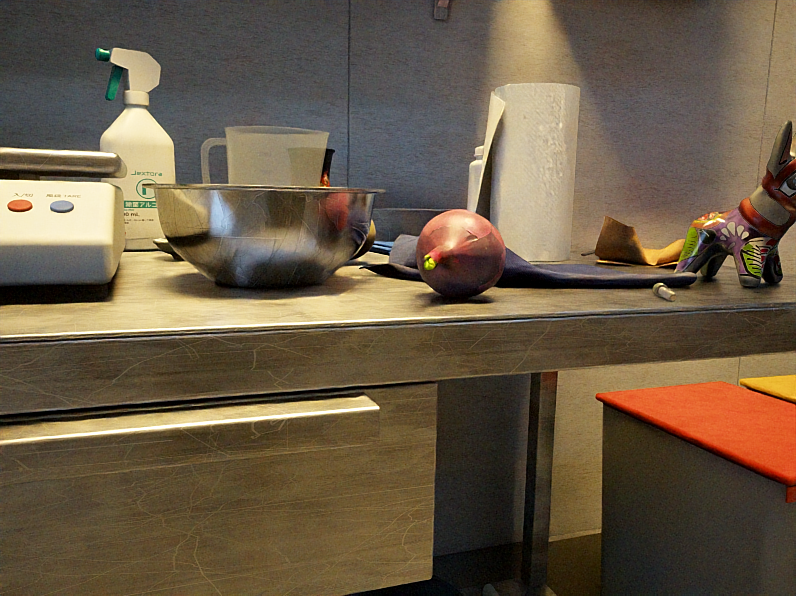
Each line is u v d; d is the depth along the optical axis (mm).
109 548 424
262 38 1109
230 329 424
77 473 378
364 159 1196
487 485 1383
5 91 997
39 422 393
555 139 889
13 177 587
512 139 900
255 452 411
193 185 525
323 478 466
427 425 488
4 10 983
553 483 1439
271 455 451
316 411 423
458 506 1366
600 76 1335
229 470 443
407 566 499
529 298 569
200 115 1093
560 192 904
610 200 1385
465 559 1380
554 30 1287
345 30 1152
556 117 885
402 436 482
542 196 897
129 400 409
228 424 403
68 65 1020
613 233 867
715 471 1049
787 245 1568
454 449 1344
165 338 411
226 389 428
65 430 381
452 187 1261
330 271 610
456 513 1367
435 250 514
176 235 565
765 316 576
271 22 1110
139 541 430
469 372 487
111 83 894
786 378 1452
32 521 406
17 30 992
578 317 513
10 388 386
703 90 1424
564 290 624
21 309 464
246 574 457
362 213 592
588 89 1330
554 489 1442
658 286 590
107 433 381
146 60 913
